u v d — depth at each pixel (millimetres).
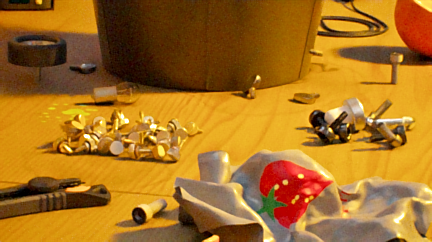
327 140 1082
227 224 798
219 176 894
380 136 1088
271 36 1241
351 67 1370
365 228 821
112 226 874
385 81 1311
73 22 1569
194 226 878
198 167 1009
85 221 882
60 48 1240
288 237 847
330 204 863
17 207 884
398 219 820
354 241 824
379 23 1618
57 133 1092
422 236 851
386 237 803
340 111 1113
